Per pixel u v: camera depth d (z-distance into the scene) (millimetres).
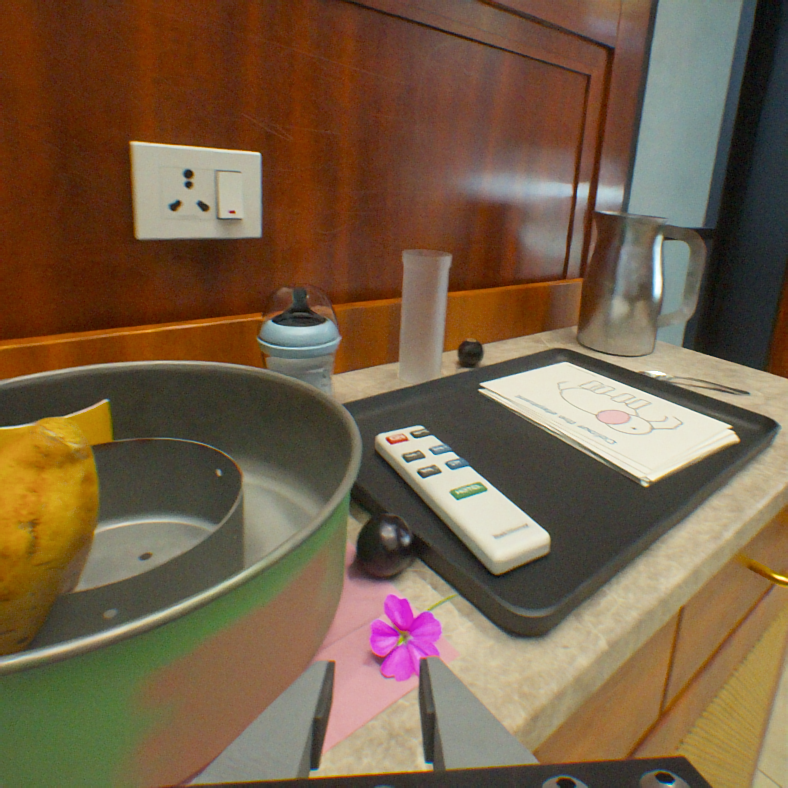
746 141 1726
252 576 200
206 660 198
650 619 322
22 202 440
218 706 208
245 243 567
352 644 274
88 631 224
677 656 433
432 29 660
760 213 1726
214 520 344
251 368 386
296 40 556
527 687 260
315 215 612
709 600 457
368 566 311
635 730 405
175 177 492
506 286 810
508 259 842
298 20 553
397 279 709
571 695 272
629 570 345
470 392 592
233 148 538
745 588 528
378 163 652
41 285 460
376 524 317
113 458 331
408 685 255
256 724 120
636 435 500
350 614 292
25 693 165
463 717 124
